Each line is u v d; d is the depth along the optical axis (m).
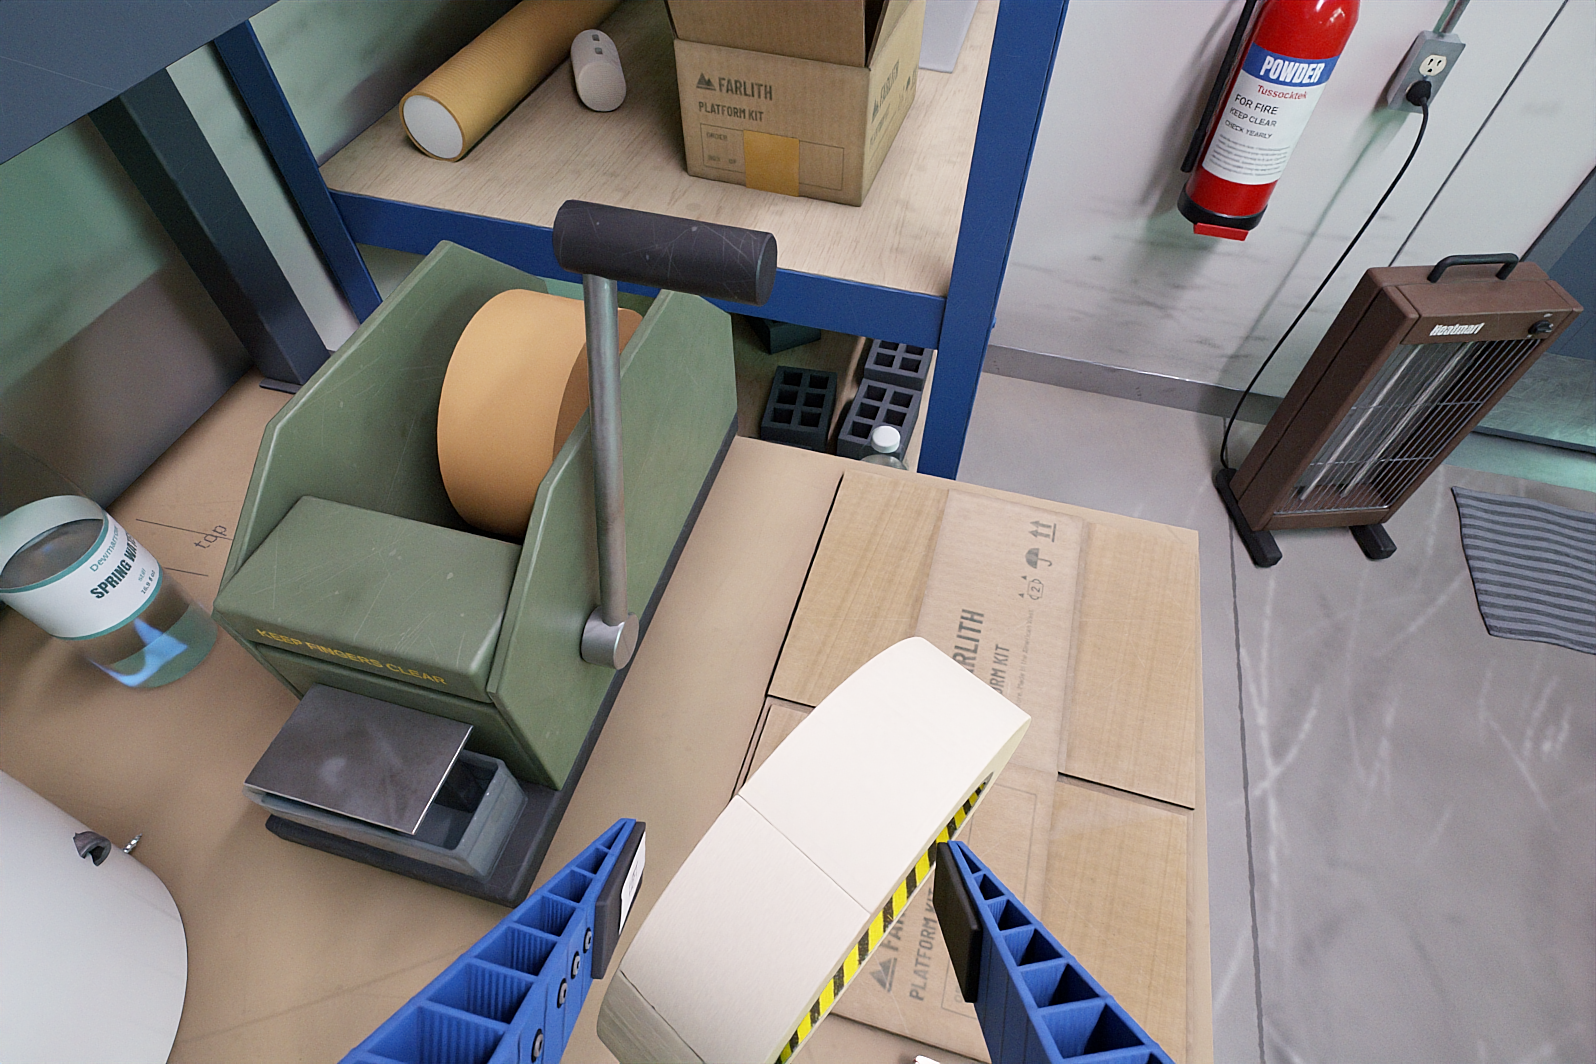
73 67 0.293
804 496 0.630
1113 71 1.480
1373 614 1.659
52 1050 0.330
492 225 0.677
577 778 0.476
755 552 0.597
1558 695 1.558
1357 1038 1.207
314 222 0.721
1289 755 1.471
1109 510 1.808
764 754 0.495
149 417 0.636
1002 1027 0.115
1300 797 1.425
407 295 0.453
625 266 0.318
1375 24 1.333
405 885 0.453
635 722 0.515
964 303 0.616
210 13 0.337
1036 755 0.499
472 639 0.360
